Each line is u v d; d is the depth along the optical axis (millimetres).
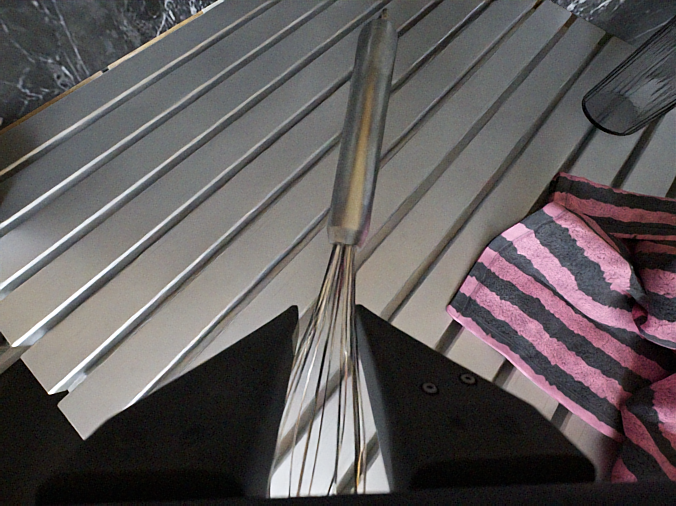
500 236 192
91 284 181
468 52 265
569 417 169
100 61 232
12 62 194
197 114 226
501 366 187
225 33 262
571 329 181
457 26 278
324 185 211
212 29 258
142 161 210
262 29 261
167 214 197
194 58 246
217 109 229
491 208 212
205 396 56
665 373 175
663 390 157
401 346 79
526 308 181
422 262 197
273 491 150
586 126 243
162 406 53
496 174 236
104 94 228
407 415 52
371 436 161
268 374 66
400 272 192
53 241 187
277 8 272
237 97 234
